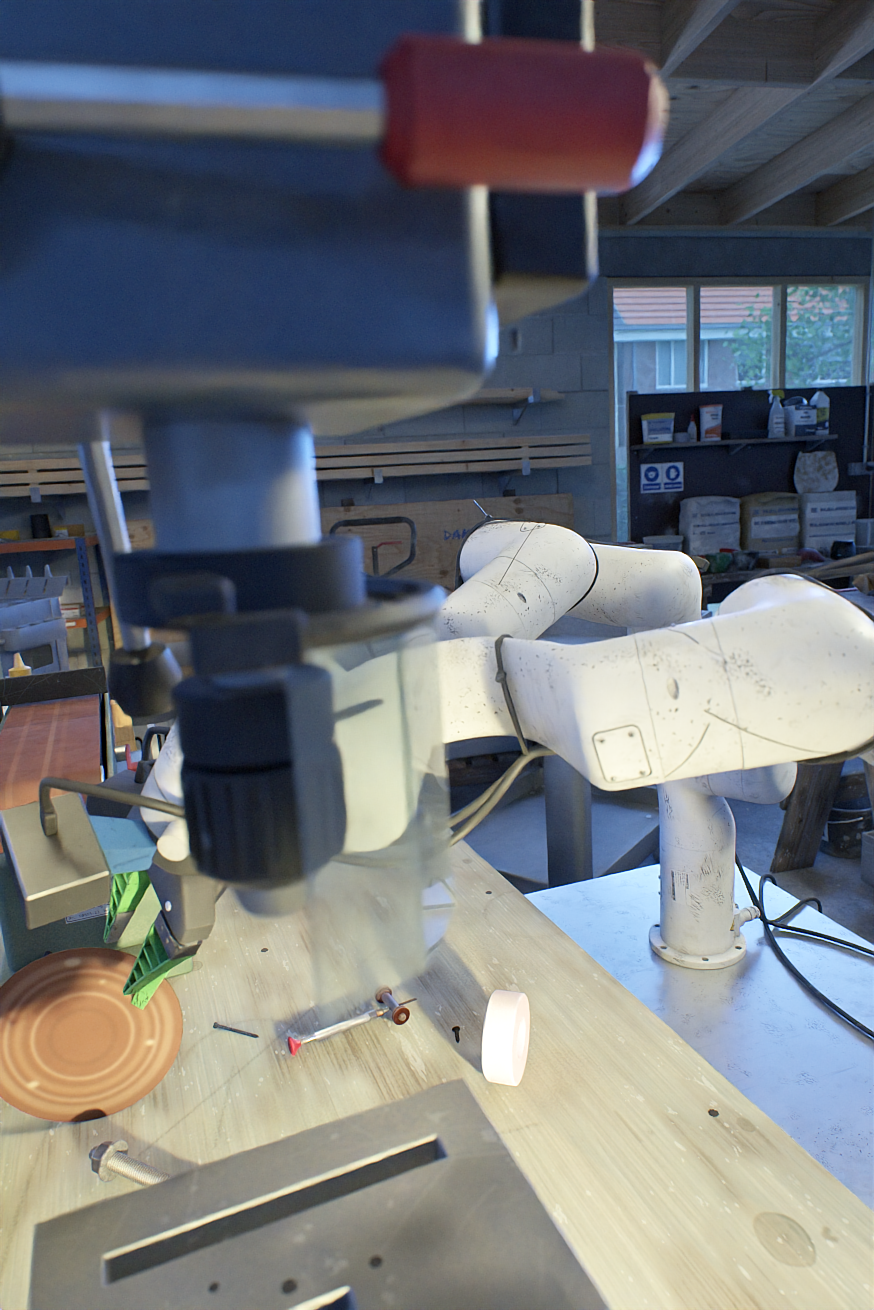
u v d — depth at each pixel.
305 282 0.163
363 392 0.176
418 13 0.163
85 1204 0.587
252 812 0.211
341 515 4.344
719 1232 0.537
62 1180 0.609
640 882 1.295
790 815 2.669
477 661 0.537
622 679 0.437
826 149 3.825
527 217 0.186
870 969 1.038
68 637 4.279
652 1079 0.676
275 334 0.162
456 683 0.547
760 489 4.876
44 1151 0.637
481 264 0.178
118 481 3.798
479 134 0.138
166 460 0.198
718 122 3.581
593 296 4.542
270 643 0.172
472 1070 0.699
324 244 0.163
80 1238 0.310
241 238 0.157
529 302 0.204
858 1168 0.746
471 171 0.144
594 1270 0.516
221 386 0.164
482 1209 0.312
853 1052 0.894
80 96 0.127
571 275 0.192
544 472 4.661
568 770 2.199
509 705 0.527
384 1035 0.750
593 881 1.307
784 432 4.707
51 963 0.636
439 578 4.482
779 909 1.192
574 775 2.194
